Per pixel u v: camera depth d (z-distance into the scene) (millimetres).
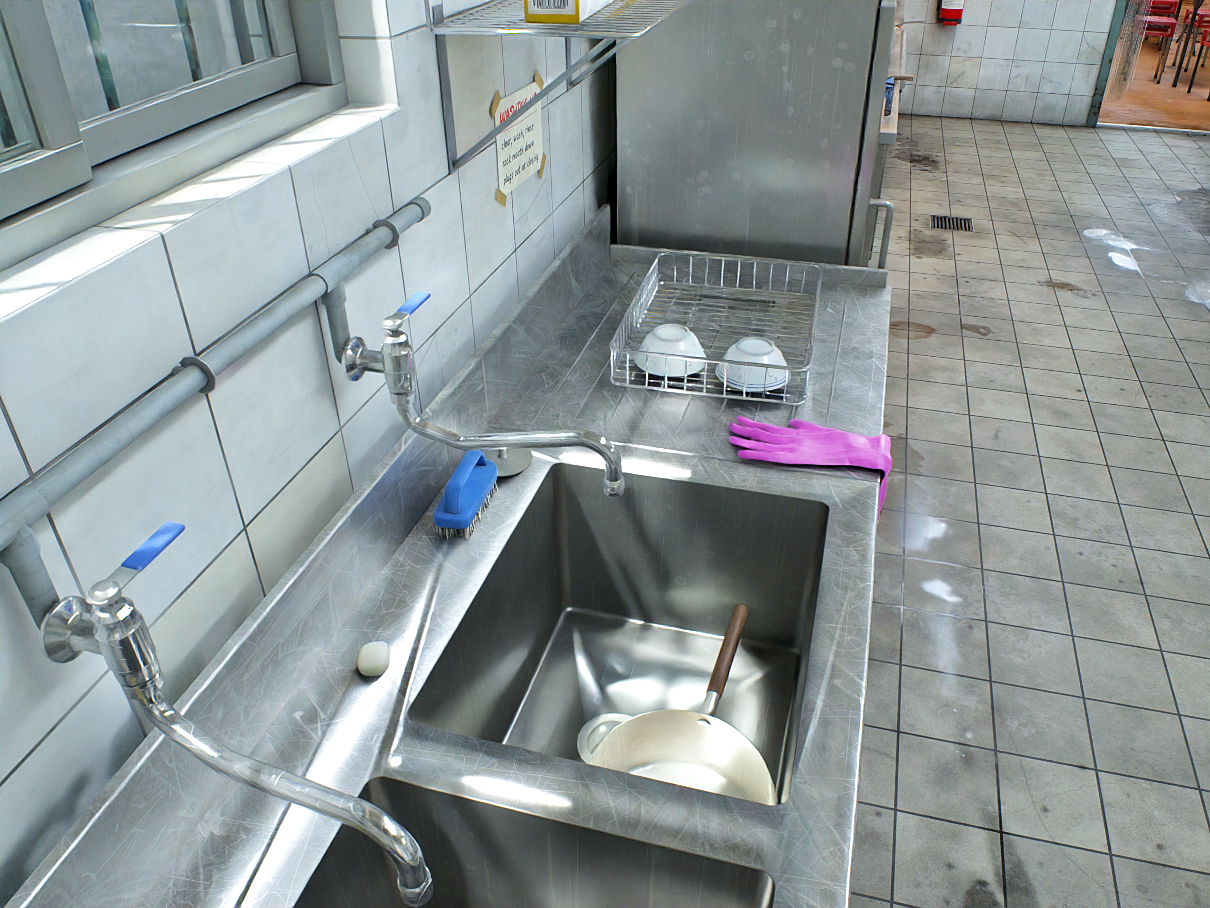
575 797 859
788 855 805
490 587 1143
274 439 978
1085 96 6003
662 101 1813
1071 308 3696
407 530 1188
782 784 1118
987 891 1640
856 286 1832
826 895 773
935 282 3925
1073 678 2060
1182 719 1953
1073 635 2172
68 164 763
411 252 1218
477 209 1406
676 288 1835
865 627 1039
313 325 1019
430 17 1142
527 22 1174
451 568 1136
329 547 1003
